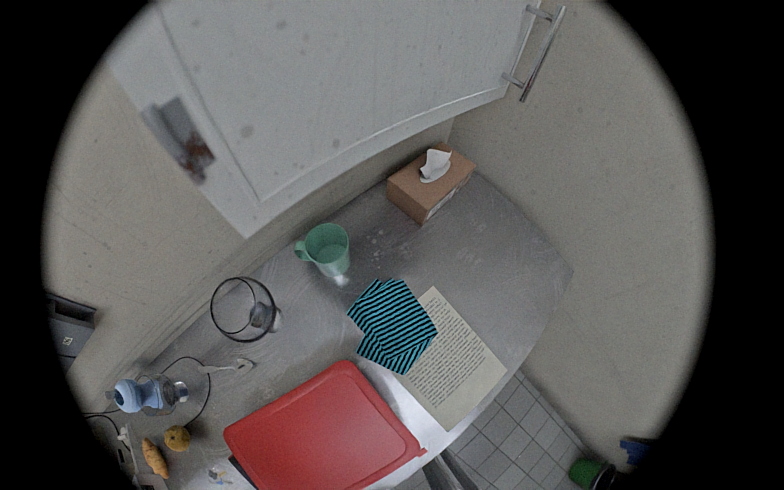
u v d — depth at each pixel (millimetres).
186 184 216
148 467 117
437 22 104
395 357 381
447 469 873
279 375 372
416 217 498
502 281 462
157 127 54
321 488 210
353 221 513
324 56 89
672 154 148
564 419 919
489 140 518
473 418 343
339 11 70
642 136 189
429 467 369
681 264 195
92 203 115
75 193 91
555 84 282
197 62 51
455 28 115
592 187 346
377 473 225
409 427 340
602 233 373
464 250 491
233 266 398
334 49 88
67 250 102
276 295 438
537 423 953
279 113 101
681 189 156
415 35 107
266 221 158
